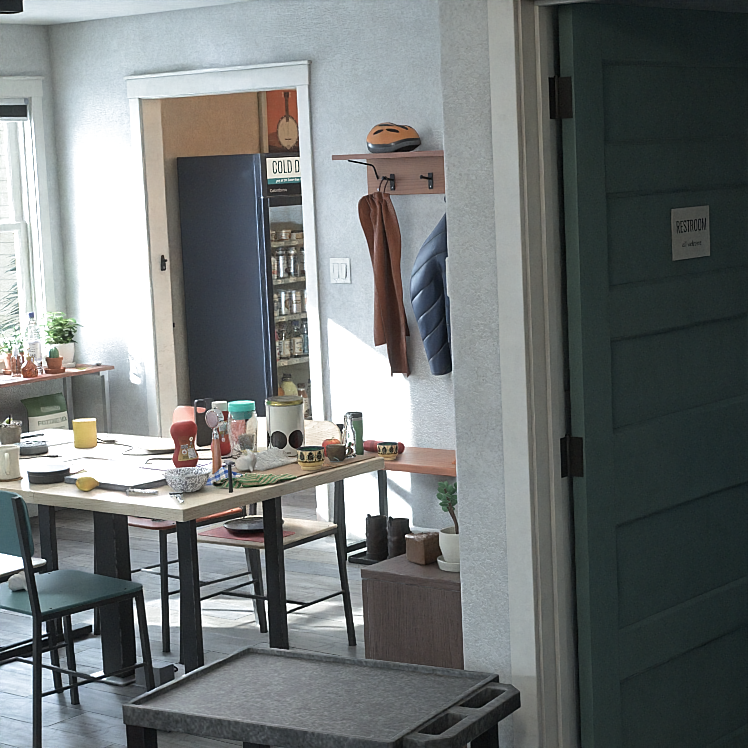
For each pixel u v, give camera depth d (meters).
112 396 9.053
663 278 4.169
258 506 9.060
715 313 4.343
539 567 3.891
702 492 4.334
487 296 3.887
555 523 3.913
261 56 8.172
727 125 4.368
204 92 8.391
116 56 8.740
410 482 7.945
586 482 3.944
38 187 8.980
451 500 4.361
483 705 3.693
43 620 5.254
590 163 3.899
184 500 5.316
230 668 3.947
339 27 7.876
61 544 8.360
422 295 7.519
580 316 3.899
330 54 7.926
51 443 6.501
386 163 7.782
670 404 4.222
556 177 3.880
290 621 6.782
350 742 3.416
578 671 4.226
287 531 6.217
